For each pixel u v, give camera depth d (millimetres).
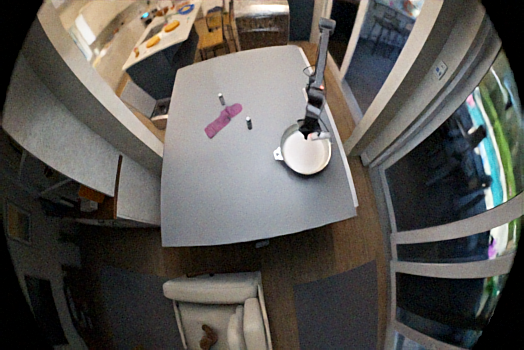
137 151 1095
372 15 2207
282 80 1233
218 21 2099
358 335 1162
